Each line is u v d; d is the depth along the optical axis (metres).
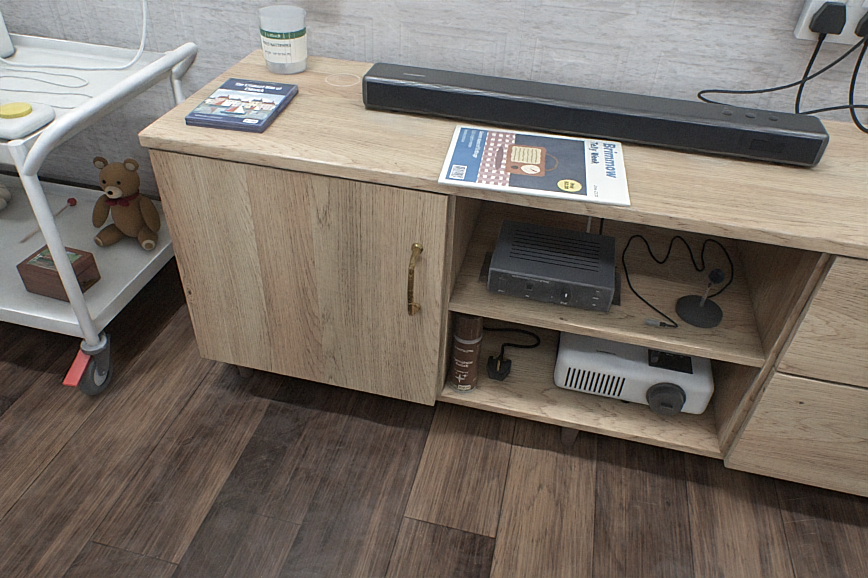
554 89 1.117
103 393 1.427
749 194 0.982
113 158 1.742
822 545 1.206
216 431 1.358
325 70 1.322
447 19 1.316
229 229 1.144
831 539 1.216
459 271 1.234
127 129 1.673
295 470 1.290
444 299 1.151
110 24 1.502
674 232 1.372
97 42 1.539
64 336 1.564
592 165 1.026
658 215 0.932
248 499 1.234
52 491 1.231
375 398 1.447
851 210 0.956
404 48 1.373
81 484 1.245
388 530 1.195
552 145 1.077
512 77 1.356
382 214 1.047
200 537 1.169
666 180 1.007
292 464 1.301
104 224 1.657
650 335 1.110
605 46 1.276
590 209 0.952
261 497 1.239
